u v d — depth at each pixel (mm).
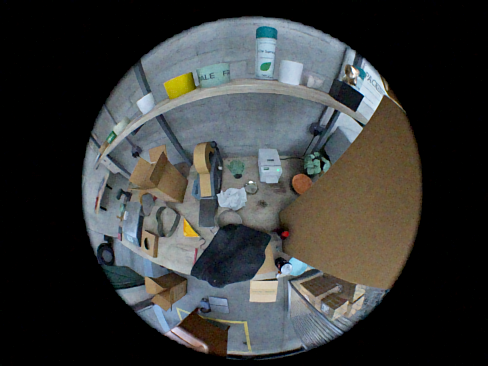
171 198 482
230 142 668
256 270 373
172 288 617
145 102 136
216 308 768
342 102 179
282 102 416
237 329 575
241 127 565
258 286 584
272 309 795
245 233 452
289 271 326
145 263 915
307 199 255
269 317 717
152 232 467
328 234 162
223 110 447
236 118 504
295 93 173
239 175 611
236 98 393
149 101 147
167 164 421
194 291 879
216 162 541
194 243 471
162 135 489
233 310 784
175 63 140
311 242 222
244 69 256
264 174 555
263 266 394
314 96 169
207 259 430
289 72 172
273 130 594
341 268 104
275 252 464
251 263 357
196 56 150
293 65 146
